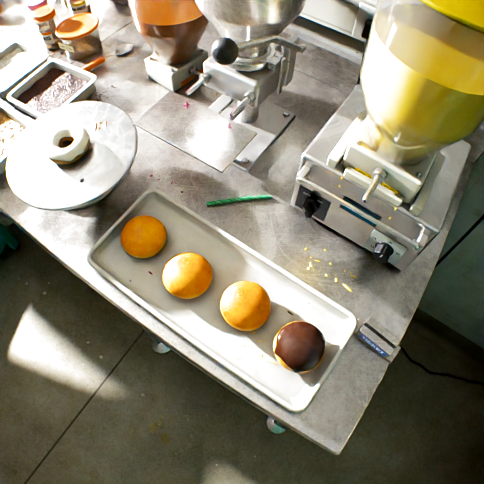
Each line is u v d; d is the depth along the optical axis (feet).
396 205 1.898
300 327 2.030
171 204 2.447
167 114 2.303
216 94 2.984
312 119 2.892
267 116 2.844
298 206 2.414
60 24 3.042
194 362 2.069
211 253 2.349
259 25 1.813
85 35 2.977
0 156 2.577
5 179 2.579
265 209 2.511
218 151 2.177
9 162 2.313
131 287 2.227
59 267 5.444
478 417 4.576
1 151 2.598
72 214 2.457
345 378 2.037
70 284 5.332
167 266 2.185
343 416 1.942
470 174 2.725
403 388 4.790
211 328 2.141
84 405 4.581
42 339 4.946
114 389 4.703
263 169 2.656
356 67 2.788
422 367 4.900
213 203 2.498
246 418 4.605
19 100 2.862
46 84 2.942
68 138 2.339
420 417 4.606
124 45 3.253
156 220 2.328
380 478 4.253
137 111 2.887
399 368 4.915
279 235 2.428
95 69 3.130
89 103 2.556
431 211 1.903
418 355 4.996
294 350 1.963
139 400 4.656
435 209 1.909
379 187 1.893
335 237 2.433
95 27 3.014
